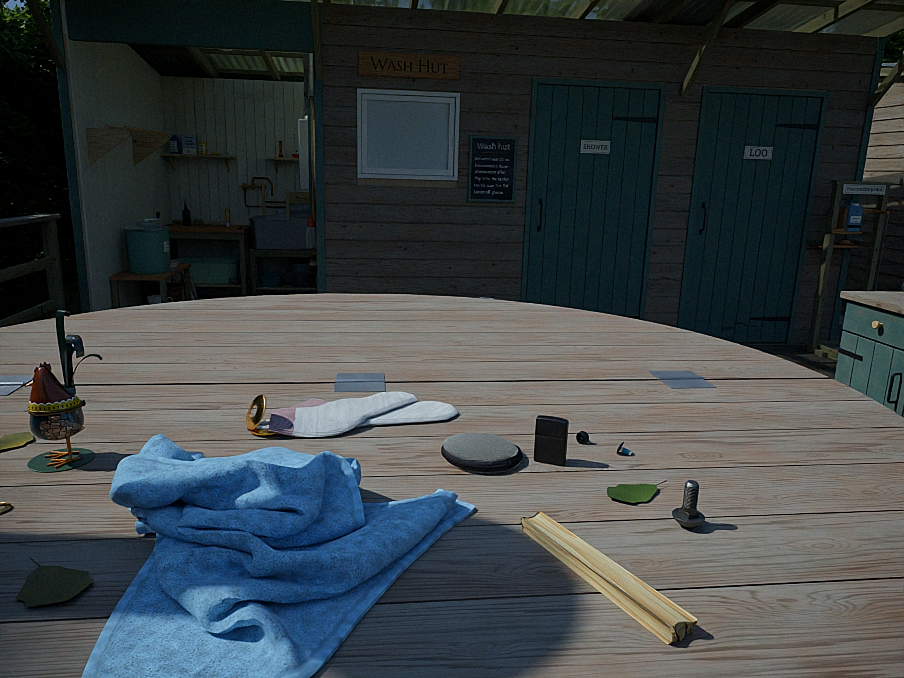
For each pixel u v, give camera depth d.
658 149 5.254
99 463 0.788
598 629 0.526
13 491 0.716
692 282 5.565
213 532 0.550
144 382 1.083
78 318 1.509
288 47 4.772
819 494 0.765
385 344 1.365
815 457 0.868
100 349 1.266
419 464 0.812
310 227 5.234
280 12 4.713
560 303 5.469
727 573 0.606
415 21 4.834
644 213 5.378
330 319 1.575
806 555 0.639
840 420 1.006
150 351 1.263
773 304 5.701
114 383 1.074
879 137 6.816
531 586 0.578
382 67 4.860
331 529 0.621
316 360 1.237
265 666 0.468
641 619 0.535
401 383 1.118
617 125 5.188
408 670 0.477
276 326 1.490
